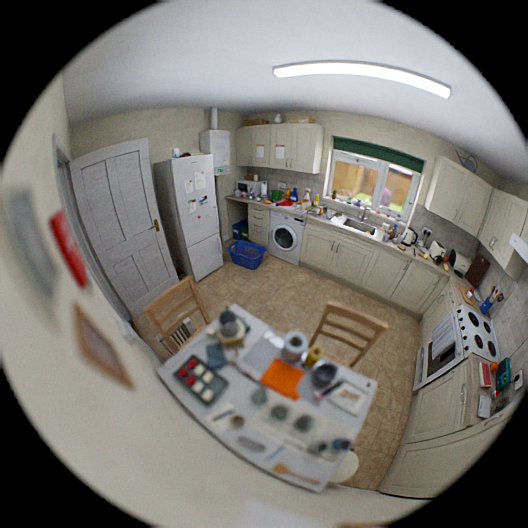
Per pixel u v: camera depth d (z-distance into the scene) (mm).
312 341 1166
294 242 2493
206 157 1653
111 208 1140
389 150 1579
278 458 434
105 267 1260
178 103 1266
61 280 215
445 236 1544
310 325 1906
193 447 280
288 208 2404
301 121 1808
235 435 522
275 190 2668
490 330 580
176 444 230
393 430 810
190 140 1871
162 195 1786
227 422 572
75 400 75
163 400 471
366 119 1494
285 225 2506
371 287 2126
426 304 1658
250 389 726
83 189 801
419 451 365
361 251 1996
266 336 990
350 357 1553
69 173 619
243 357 870
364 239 1899
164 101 1076
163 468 106
